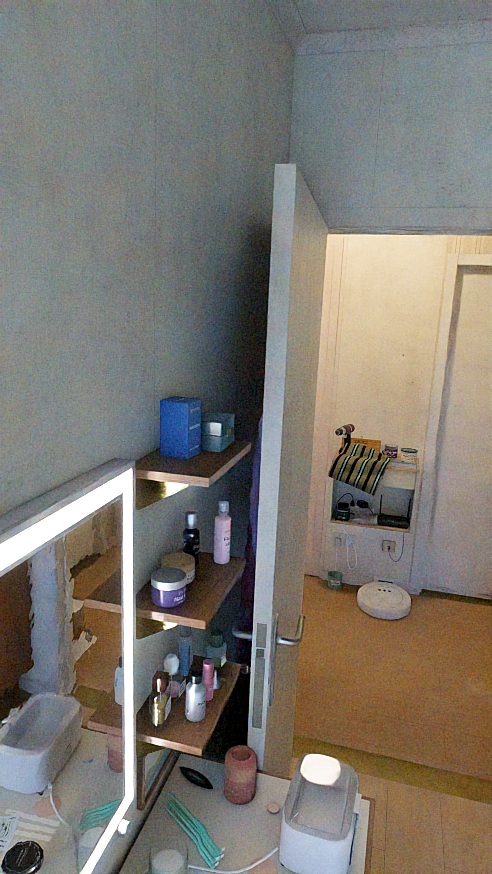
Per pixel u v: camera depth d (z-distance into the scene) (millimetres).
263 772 1311
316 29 1749
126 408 944
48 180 688
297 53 1825
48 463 745
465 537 3647
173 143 1020
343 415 3636
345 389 3600
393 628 3331
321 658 3021
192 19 1047
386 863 1921
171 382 1117
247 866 1090
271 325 1109
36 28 642
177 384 1148
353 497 3727
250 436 1765
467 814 2120
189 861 1095
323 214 1898
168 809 1199
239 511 1724
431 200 1814
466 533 3640
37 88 653
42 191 680
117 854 1087
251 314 1638
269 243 1760
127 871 1071
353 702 2695
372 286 3433
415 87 1763
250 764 1213
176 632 1286
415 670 2952
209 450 1073
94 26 750
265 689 1280
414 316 3404
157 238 994
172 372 1117
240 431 1646
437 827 2062
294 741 2436
